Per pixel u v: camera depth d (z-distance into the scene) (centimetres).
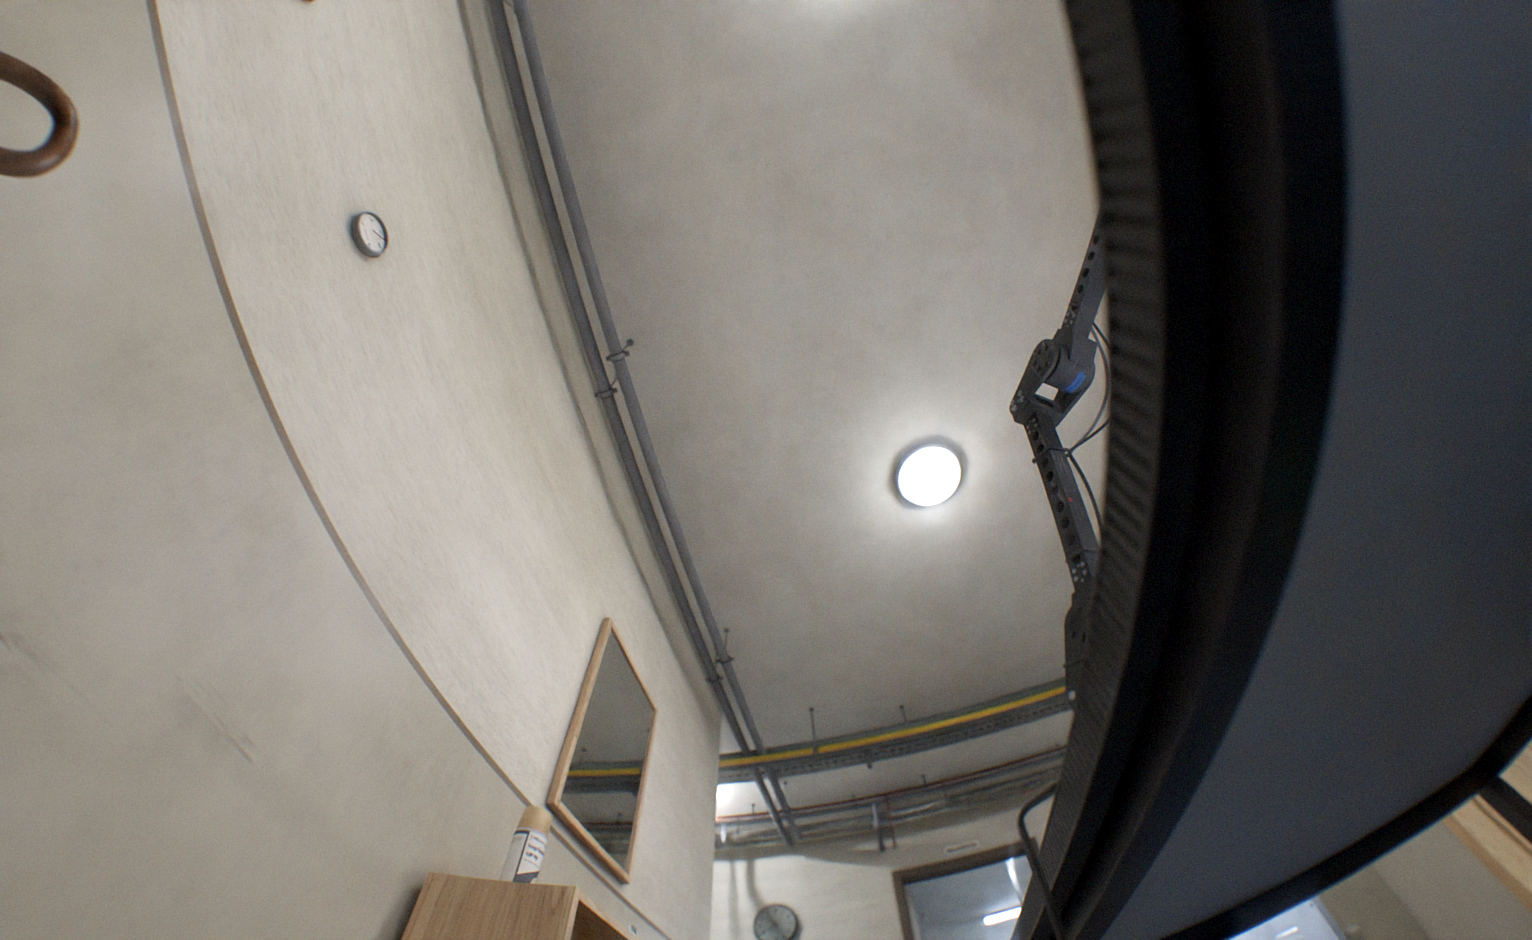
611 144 177.7
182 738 38.1
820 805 311.2
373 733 67.6
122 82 38.5
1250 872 52.8
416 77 112.1
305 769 53.0
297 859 45.5
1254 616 21.3
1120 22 14.7
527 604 127.2
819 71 168.1
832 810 312.6
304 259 74.2
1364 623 29.5
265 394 63.5
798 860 312.3
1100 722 29.2
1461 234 17.4
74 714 27.7
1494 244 17.4
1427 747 44.1
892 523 235.7
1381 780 45.9
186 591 44.7
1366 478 23.8
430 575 94.2
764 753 265.5
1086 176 178.8
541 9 157.3
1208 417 21.0
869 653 266.0
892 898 270.5
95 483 35.9
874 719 287.5
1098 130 18.9
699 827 196.7
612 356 183.1
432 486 101.7
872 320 202.2
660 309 200.8
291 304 70.7
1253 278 16.3
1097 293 69.0
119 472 39.0
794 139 177.6
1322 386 16.4
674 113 173.9
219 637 47.5
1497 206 16.5
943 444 221.4
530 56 145.1
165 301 47.3
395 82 103.0
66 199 33.3
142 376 43.5
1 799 19.1
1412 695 36.2
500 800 91.3
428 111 117.5
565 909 57.9
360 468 81.9
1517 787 66.0
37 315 30.7
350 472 79.3
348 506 77.1
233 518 54.2
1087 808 32.4
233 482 55.4
